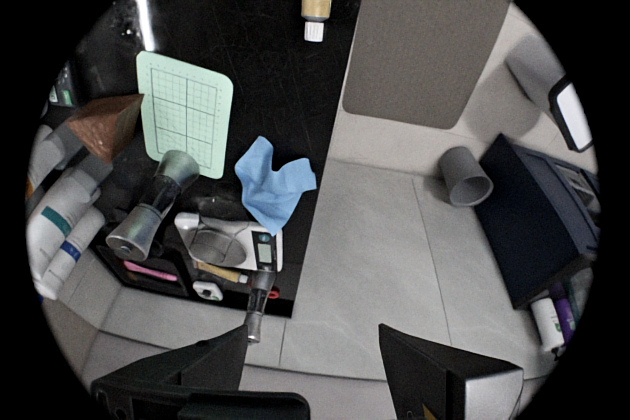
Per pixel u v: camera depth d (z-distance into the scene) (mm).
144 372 65
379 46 1004
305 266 971
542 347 853
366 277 978
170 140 376
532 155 1118
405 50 1001
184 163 382
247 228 485
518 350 842
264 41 270
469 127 1227
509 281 1017
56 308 527
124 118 302
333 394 707
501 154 1185
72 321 589
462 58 991
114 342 695
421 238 1153
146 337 718
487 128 1217
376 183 1373
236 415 50
